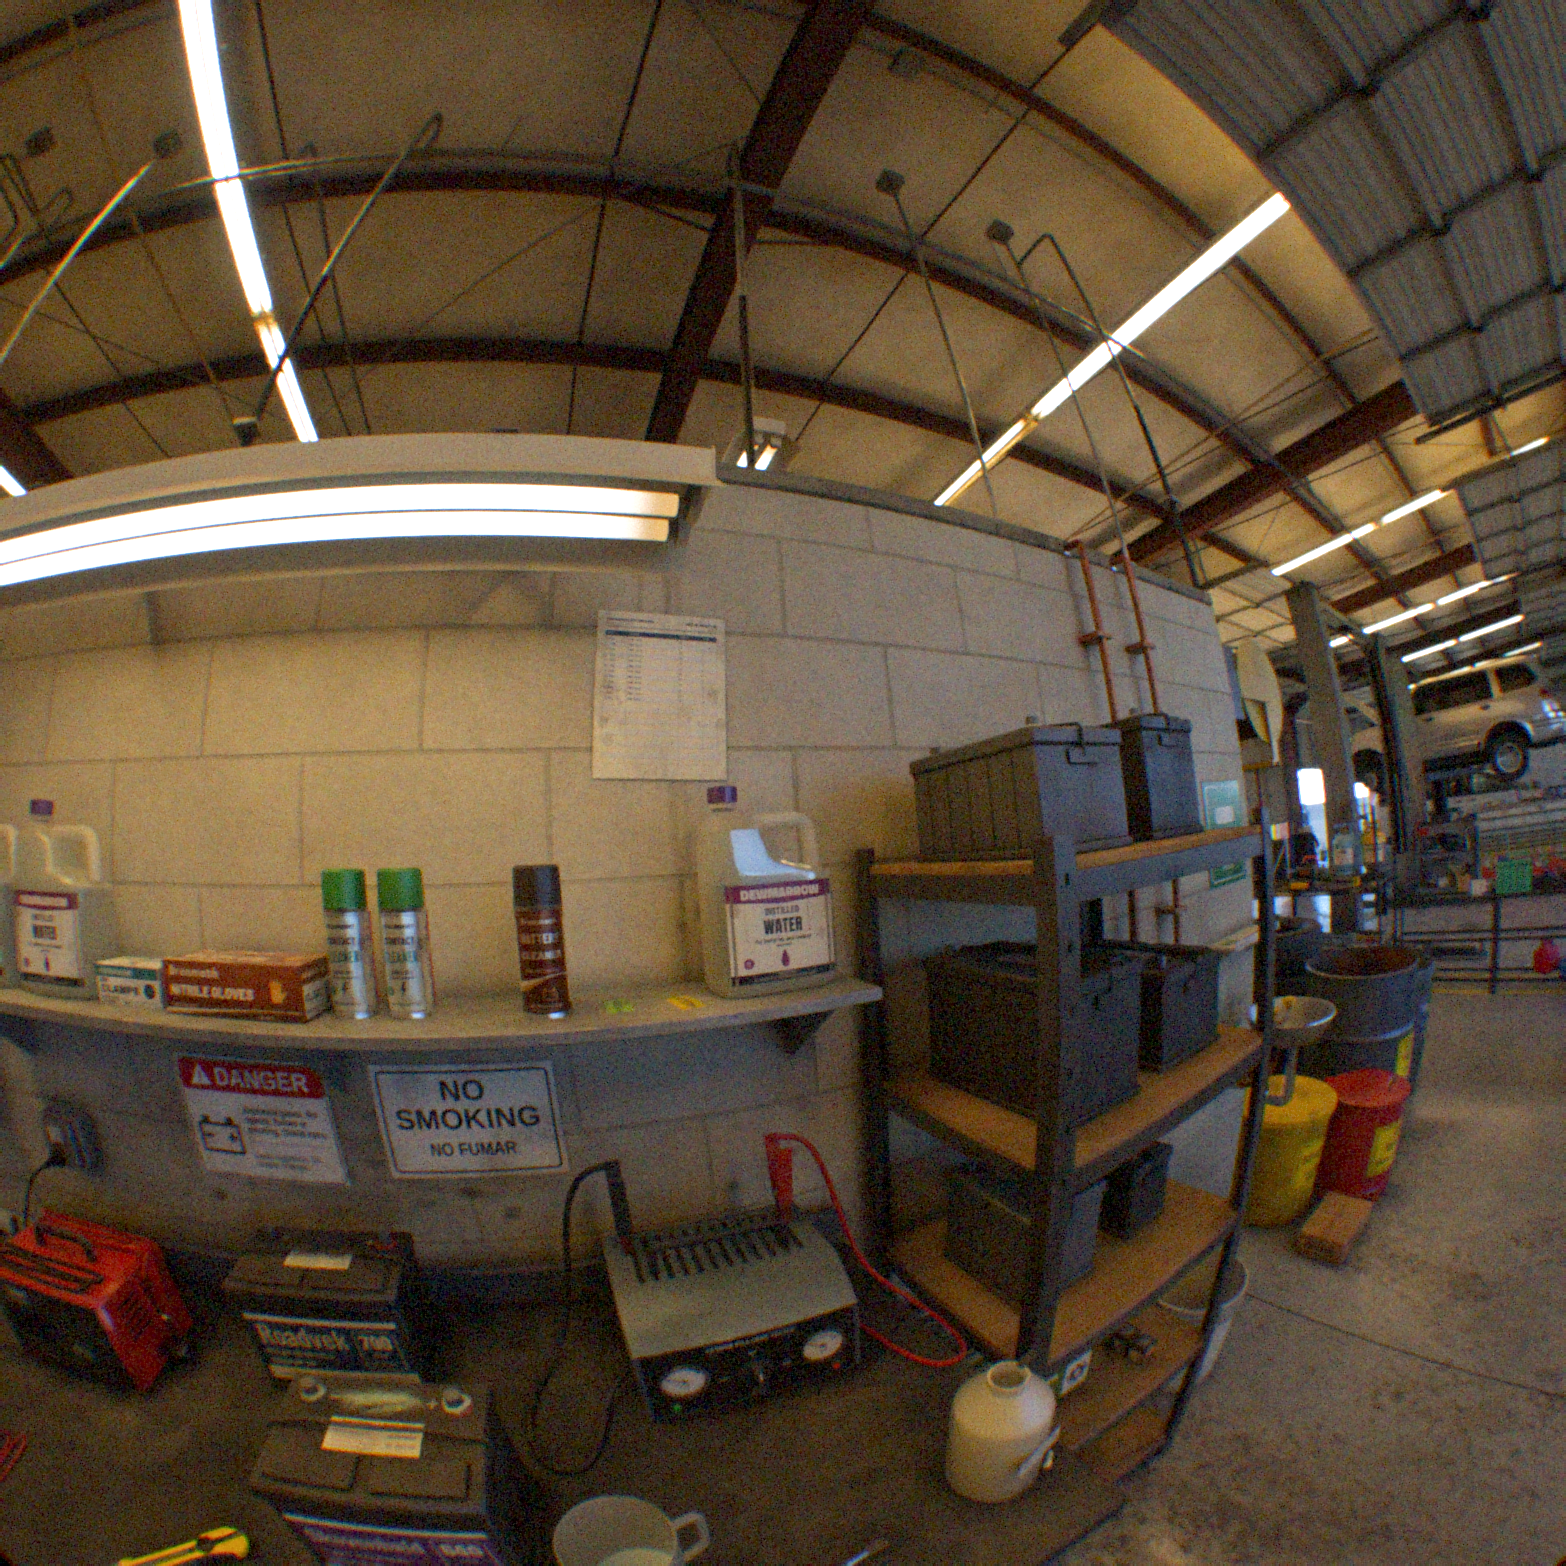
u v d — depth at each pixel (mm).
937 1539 251
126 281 1110
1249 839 790
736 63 1289
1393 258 1058
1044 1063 594
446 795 808
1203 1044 798
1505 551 3086
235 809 668
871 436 4075
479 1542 171
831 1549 254
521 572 892
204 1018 483
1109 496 1887
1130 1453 618
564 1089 806
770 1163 747
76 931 418
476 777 829
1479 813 4370
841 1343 549
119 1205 420
